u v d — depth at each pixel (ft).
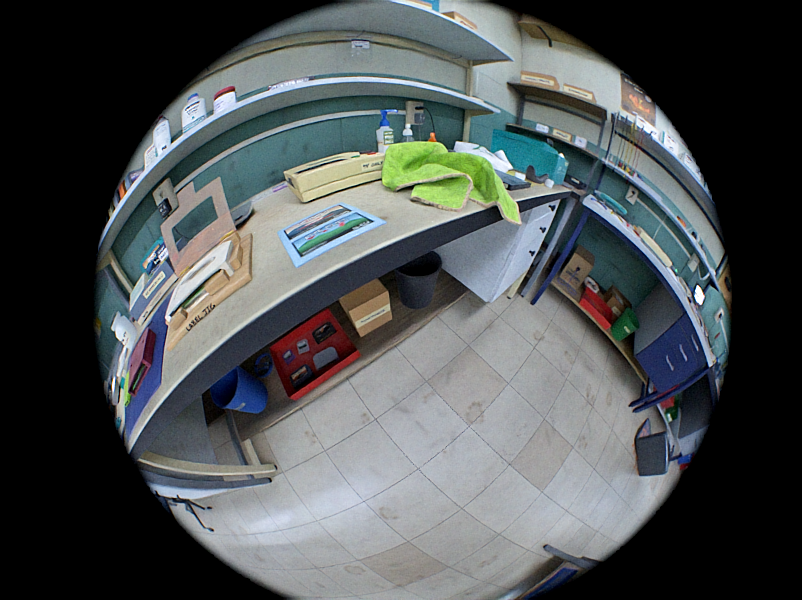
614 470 1.056
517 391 2.593
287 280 0.417
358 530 1.205
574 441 1.848
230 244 0.440
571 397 2.376
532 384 2.638
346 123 1.357
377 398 2.596
